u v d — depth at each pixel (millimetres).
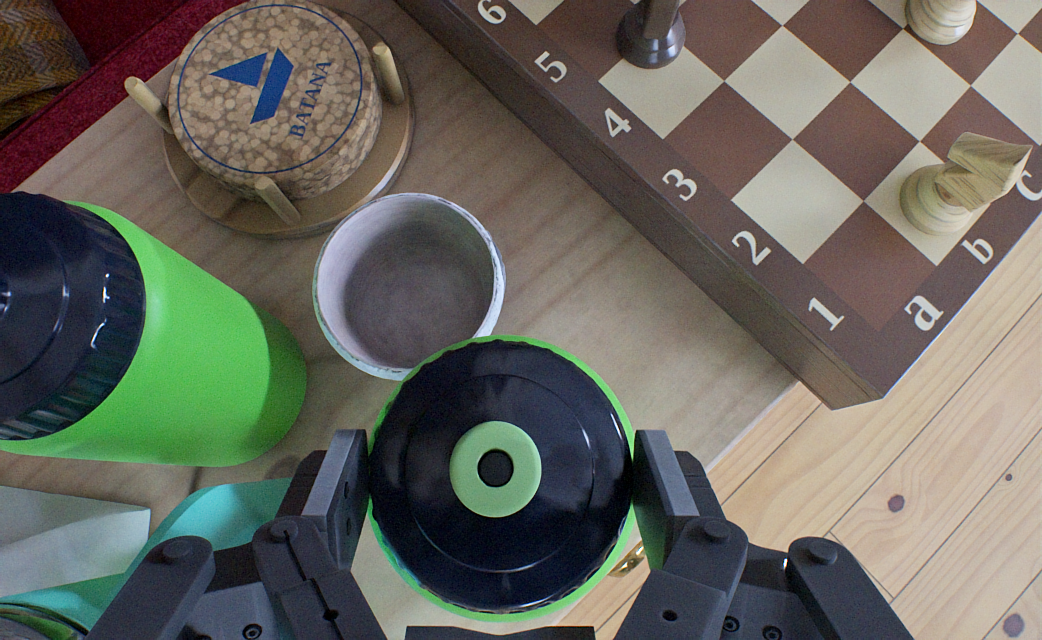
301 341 354
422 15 378
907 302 298
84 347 186
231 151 340
